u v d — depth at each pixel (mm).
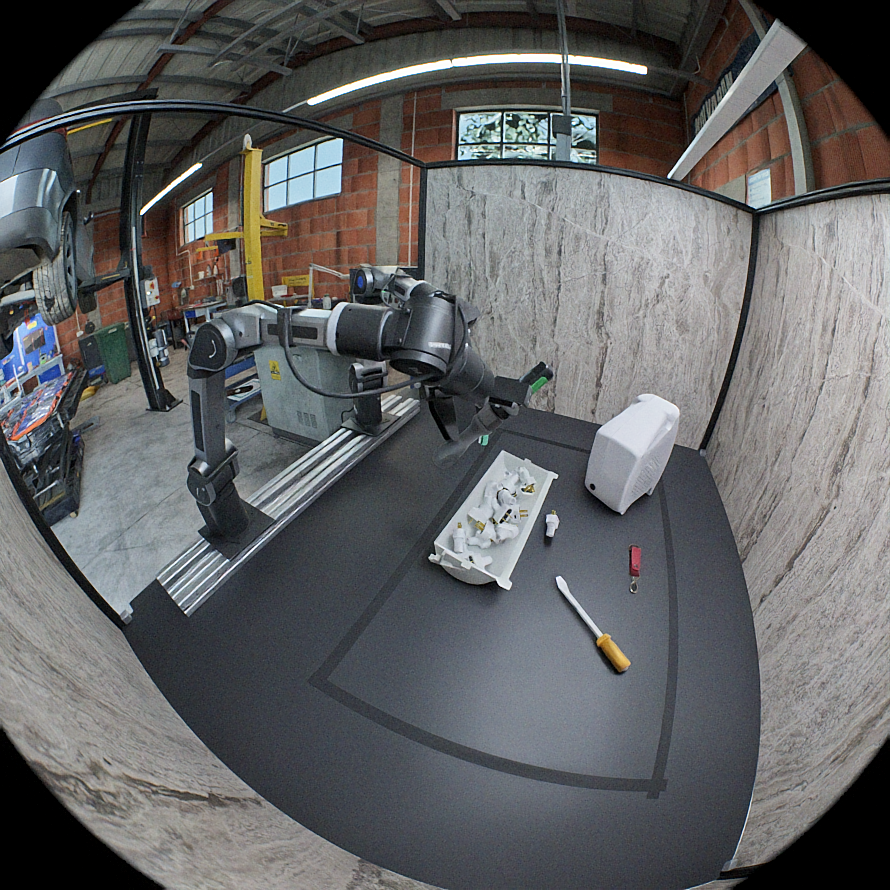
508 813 210
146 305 2303
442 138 2703
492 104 2307
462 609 500
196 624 399
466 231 961
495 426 536
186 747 174
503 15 1432
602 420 1074
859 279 179
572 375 1051
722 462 772
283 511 618
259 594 483
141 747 97
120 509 1566
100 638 208
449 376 340
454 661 418
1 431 128
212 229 4396
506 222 898
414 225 3364
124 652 260
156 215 4431
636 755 254
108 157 2052
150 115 1157
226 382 3604
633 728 293
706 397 869
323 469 751
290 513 646
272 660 382
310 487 688
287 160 3448
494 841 173
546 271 927
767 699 234
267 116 355
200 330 305
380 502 720
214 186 3924
